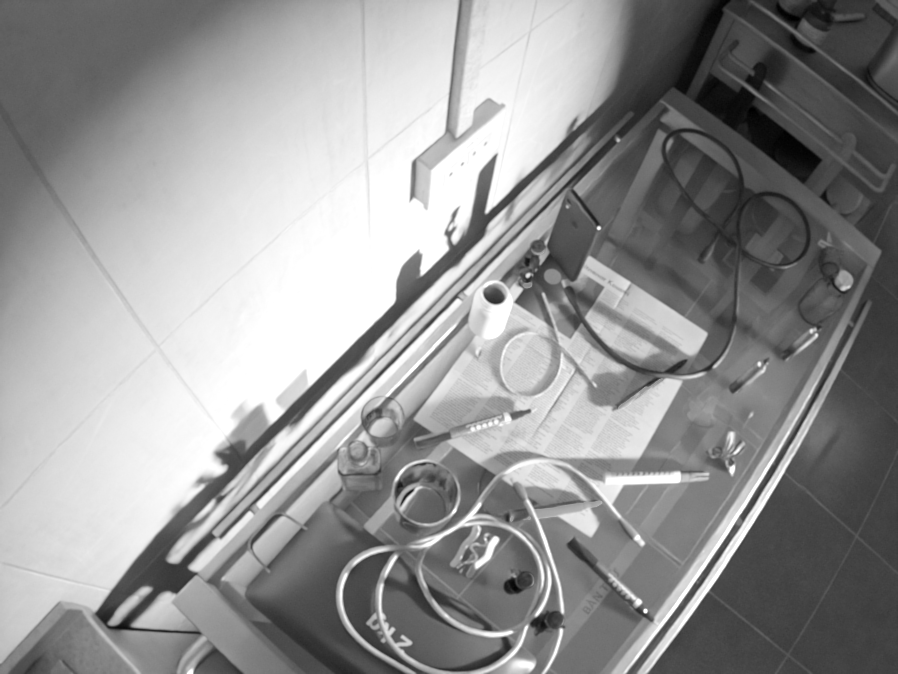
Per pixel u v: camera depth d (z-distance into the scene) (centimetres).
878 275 206.9
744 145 112.7
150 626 104.9
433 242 95.2
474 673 74.3
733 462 89.3
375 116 60.6
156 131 40.0
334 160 60.2
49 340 43.8
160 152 41.6
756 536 171.3
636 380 94.3
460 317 96.6
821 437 183.2
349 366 101.4
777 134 158.0
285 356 80.2
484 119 75.5
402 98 62.1
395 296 97.3
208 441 77.7
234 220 53.9
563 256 97.7
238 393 76.1
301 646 77.6
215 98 42.4
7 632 63.1
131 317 50.6
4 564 55.3
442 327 95.9
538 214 107.4
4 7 25.3
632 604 81.1
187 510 85.9
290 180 56.7
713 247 102.5
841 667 156.4
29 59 28.6
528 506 84.7
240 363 71.7
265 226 58.3
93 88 33.5
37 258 38.1
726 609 163.3
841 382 190.4
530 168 107.9
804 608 163.4
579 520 86.4
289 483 86.5
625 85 120.1
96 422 55.3
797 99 125.5
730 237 103.2
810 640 159.7
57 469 54.2
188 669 77.2
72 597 72.4
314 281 73.4
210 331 62.2
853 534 171.8
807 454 181.0
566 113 103.7
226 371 70.2
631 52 109.3
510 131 89.9
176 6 34.2
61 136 33.8
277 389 84.7
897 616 162.0
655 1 100.8
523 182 109.9
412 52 57.8
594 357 95.3
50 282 40.4
